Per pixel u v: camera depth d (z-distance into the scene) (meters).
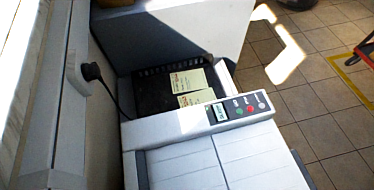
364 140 1.366
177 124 0.439
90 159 0.448
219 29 0.770
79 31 0.457
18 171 0.249
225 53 0.910
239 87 1.647
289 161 0.414
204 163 0.420
